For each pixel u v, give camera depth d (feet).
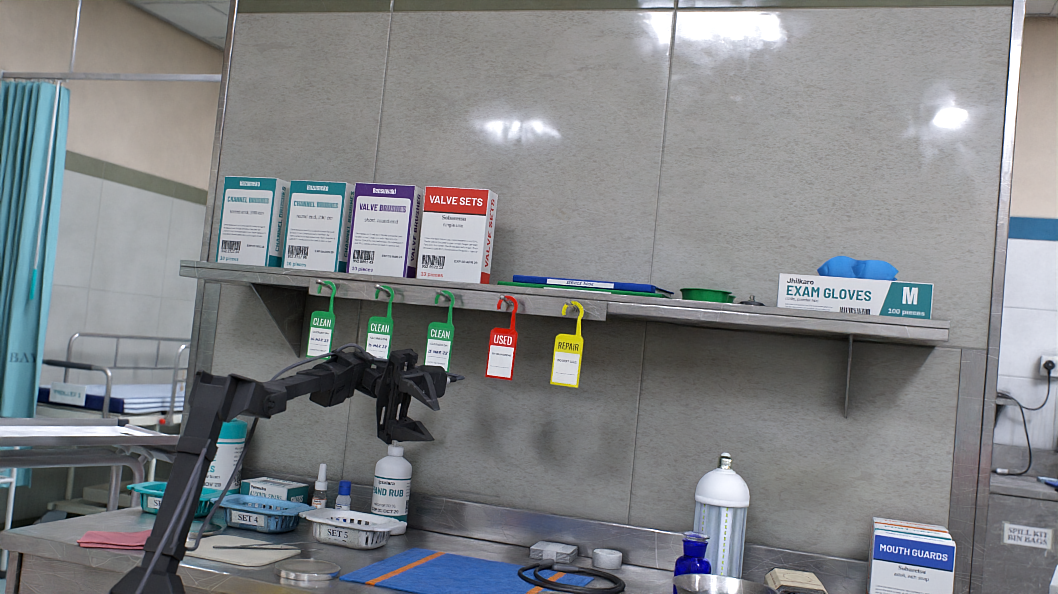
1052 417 14.214
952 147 5.808
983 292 5.696
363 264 6.284
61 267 17.301
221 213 6.624
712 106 6.250
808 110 6.071
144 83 18.935
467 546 6.186
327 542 5.871
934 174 5.825
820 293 5.343
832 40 6.061
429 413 6.655
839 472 5.851
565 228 6.474
